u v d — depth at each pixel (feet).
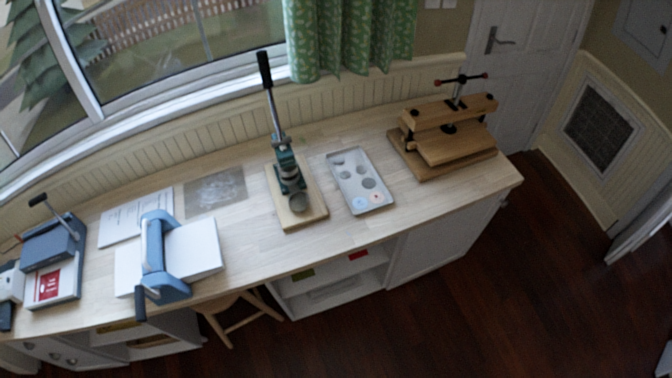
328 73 3.239
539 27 3.645
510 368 3.829
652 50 2.657
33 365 3.154
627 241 4.013
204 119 3.083
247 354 4.237
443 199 2.929
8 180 2.289
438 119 2.801
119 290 2.169
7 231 2.625
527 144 6.556
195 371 4.005
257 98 3.105
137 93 2.742
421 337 4.339
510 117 5.397
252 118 3.389
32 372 3.002
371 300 4.773
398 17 2.746
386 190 2.957
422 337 4.337
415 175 3.077
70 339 2.522
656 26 2.276
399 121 3.254
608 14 3.348
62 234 2.377
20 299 2.056
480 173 3.124
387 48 2.705
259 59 2.062
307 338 4.413
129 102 2.769
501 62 4.058
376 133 3.535
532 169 6.393
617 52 3.585
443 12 3.058
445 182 3.060
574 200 5.779
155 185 3.171
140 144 2.934
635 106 3.619
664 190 3.329
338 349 4.294
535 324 4.224
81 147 2.533
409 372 4.006
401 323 4.506
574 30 3.885
